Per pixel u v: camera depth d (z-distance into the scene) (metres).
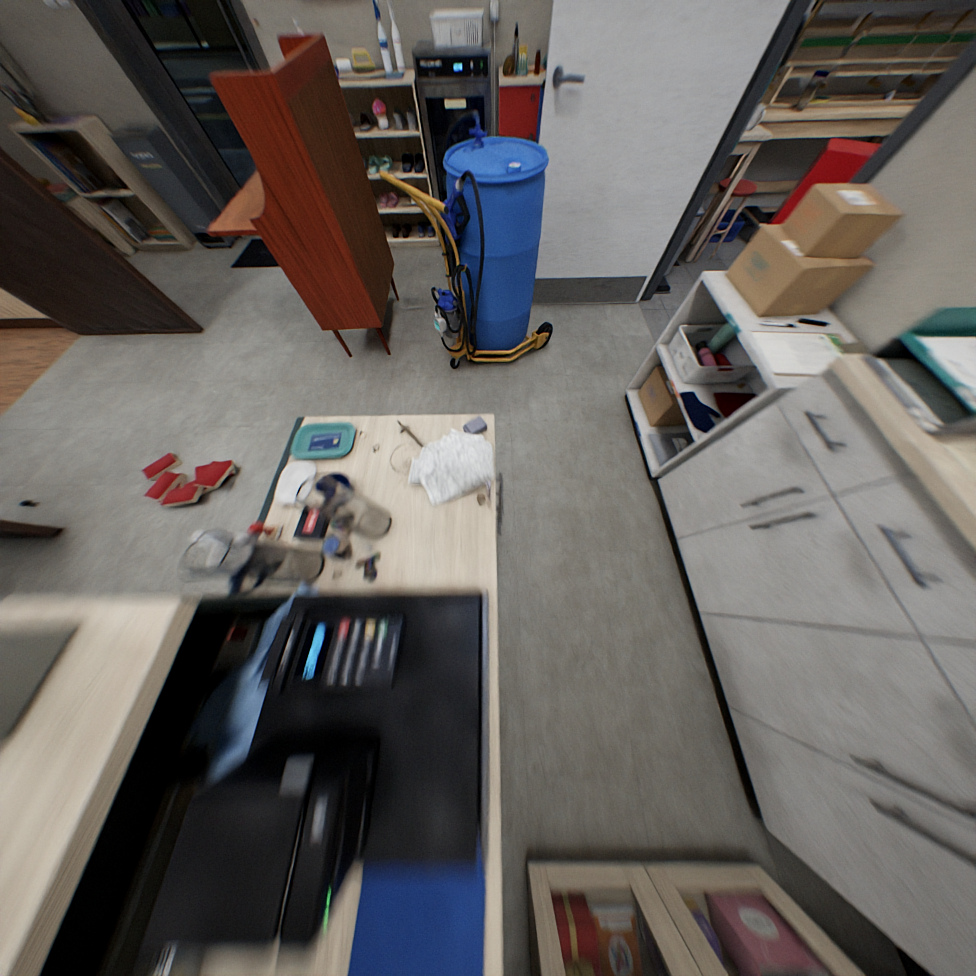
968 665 0.468
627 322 2.010
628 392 1.607
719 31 1.078
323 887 0.223
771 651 0.801
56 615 0.280
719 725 0.994
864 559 0.598
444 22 1.519
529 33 1.704
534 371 1.803
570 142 1.344
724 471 0.957
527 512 1.368
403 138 2.086
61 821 0.214
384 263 1.764
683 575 1.224
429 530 0.559
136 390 1.784
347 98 1.915
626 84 1.190
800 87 1.895
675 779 0.933
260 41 1.724
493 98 1.930
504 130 1.842
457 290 1.419
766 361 0.812
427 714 0.349
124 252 2.498
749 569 0.868
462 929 0.332
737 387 1.188
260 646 0.443
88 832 0.221
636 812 0.900
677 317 1.188
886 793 0.568
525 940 0.789
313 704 0.356
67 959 0.304
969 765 0.468
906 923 0.542
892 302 0.773
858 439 0.606
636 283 1.967
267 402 1.720
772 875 0.836
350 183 1.333
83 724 0.241
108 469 1.520
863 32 1.614
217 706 0.385
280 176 1.044
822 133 1.864
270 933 0.210
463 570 0.523
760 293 0.892
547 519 1.350
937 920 0.504
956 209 0.665
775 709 0.792
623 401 1.677
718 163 1.442
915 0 1.510
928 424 0.523
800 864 0.845
